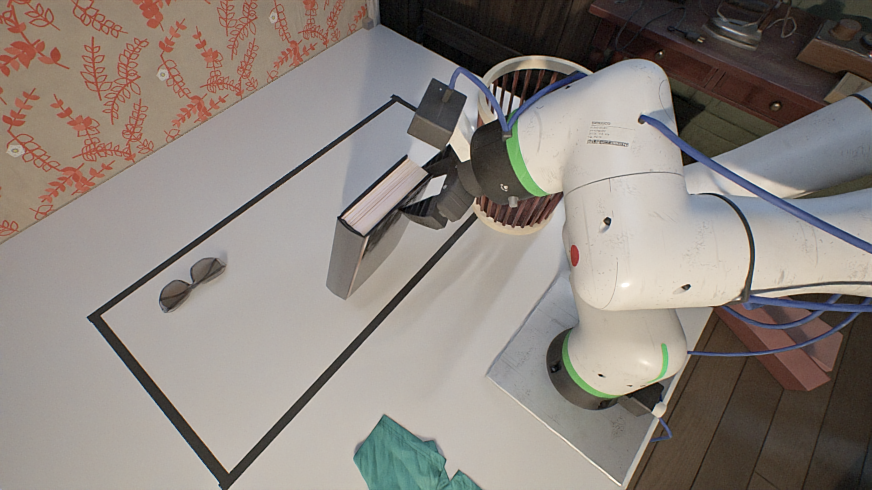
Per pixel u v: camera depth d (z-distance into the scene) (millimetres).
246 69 1091
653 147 332
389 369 758
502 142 421
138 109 934
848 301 1699
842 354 1578
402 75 1209
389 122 1103
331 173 1003
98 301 811
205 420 703
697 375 1518
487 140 437
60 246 873
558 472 677
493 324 810
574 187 365
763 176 529
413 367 761
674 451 1381
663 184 327
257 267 861
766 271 322
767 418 1446
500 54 2154
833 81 1247
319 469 669
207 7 924
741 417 1445
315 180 989
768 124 1801
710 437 1407
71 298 812
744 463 1368
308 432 698
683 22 1395
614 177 338
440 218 502
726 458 1375
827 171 498
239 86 1104
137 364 749
